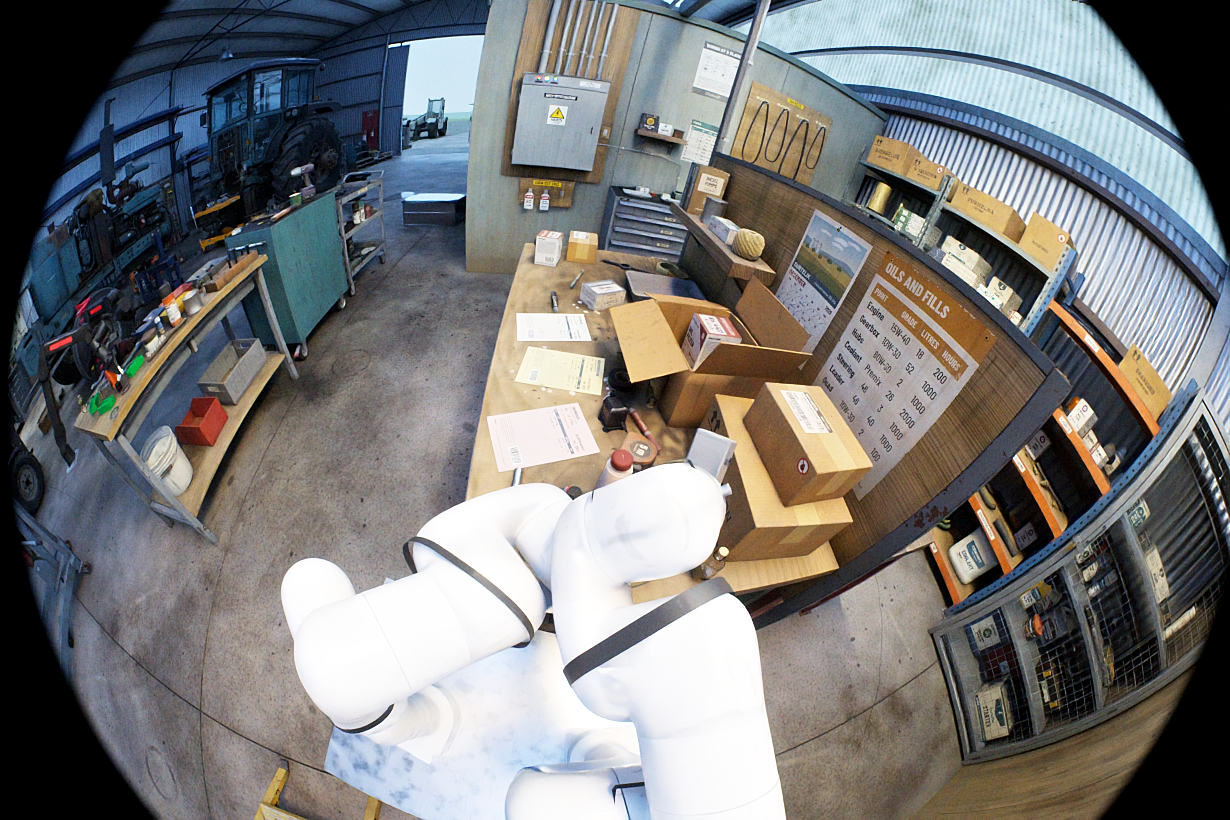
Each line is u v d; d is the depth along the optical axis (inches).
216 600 27.89
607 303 45.23
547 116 76.35
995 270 59.88
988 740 27.51
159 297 69.08
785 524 20.61
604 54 66.55
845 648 50.56
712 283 52.28
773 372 28.92
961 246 58.67
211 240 101.94
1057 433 44.33
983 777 18.27
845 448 20.88
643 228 97.15
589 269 54.00
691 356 37.56
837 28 83.56
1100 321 27.86
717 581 7.72
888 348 22.36
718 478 13.15
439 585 8.07
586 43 63.40
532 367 34.72
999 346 13.26
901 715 39.67
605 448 29.65
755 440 24.88
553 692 21.33
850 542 24.96
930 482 18.31
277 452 51.77
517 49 62.75
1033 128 28.73
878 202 83.97
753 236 34.65
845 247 25.90
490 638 8.13
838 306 27.52
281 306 57.50
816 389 24.99
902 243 19.78
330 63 195.07
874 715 40.38
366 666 5.38
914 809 22.93
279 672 27.01
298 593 7.56
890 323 22.02
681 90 78.78
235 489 42.59
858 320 25.30
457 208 144.74
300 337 65.25
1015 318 46.95
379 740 9.38
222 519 37.53
